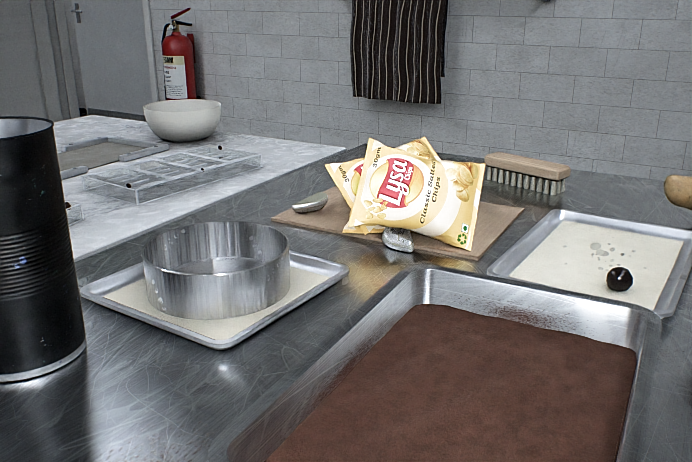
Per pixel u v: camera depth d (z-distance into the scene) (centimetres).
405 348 53.2
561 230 86.7
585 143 245.7
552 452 41.4
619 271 68.6
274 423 41.0
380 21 261.2
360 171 87.5
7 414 50.2
